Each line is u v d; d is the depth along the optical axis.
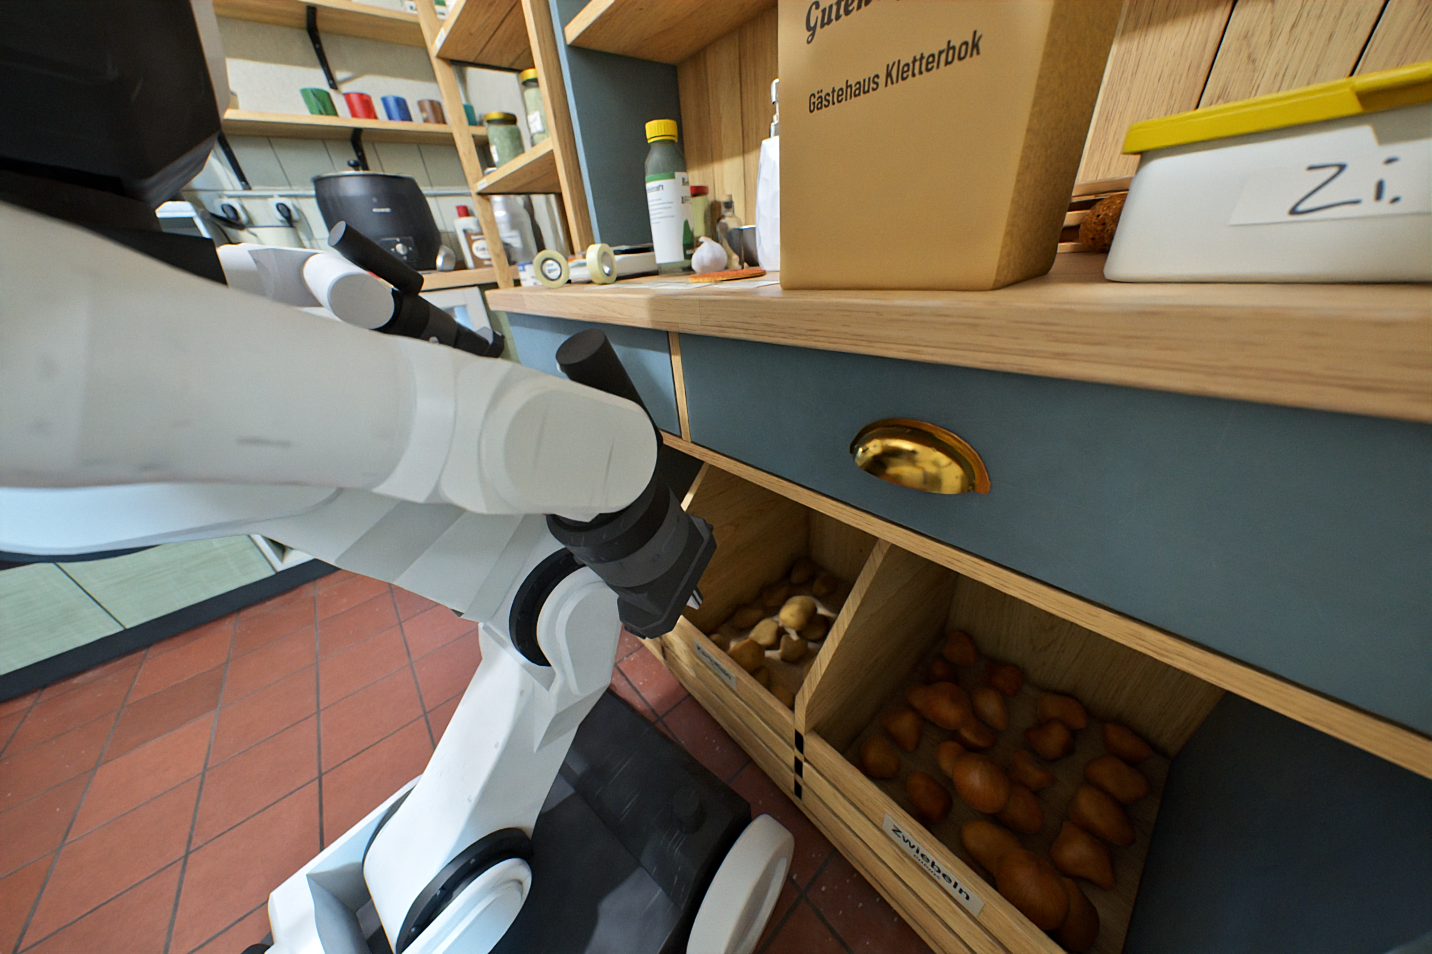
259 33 1.372
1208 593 0.216
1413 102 0.152
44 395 0.098
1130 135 0.208
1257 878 0.345
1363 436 0.165
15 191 0.188
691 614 0.943
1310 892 0.285
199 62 0.206
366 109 1.476
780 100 0.301
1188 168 0.199
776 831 0.607
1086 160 0.519
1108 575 0.246
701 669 0.802
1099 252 0.400
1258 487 0.190
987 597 0.836
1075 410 0.229
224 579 1.312
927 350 0.252
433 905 0.440
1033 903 0.495
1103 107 0.494
